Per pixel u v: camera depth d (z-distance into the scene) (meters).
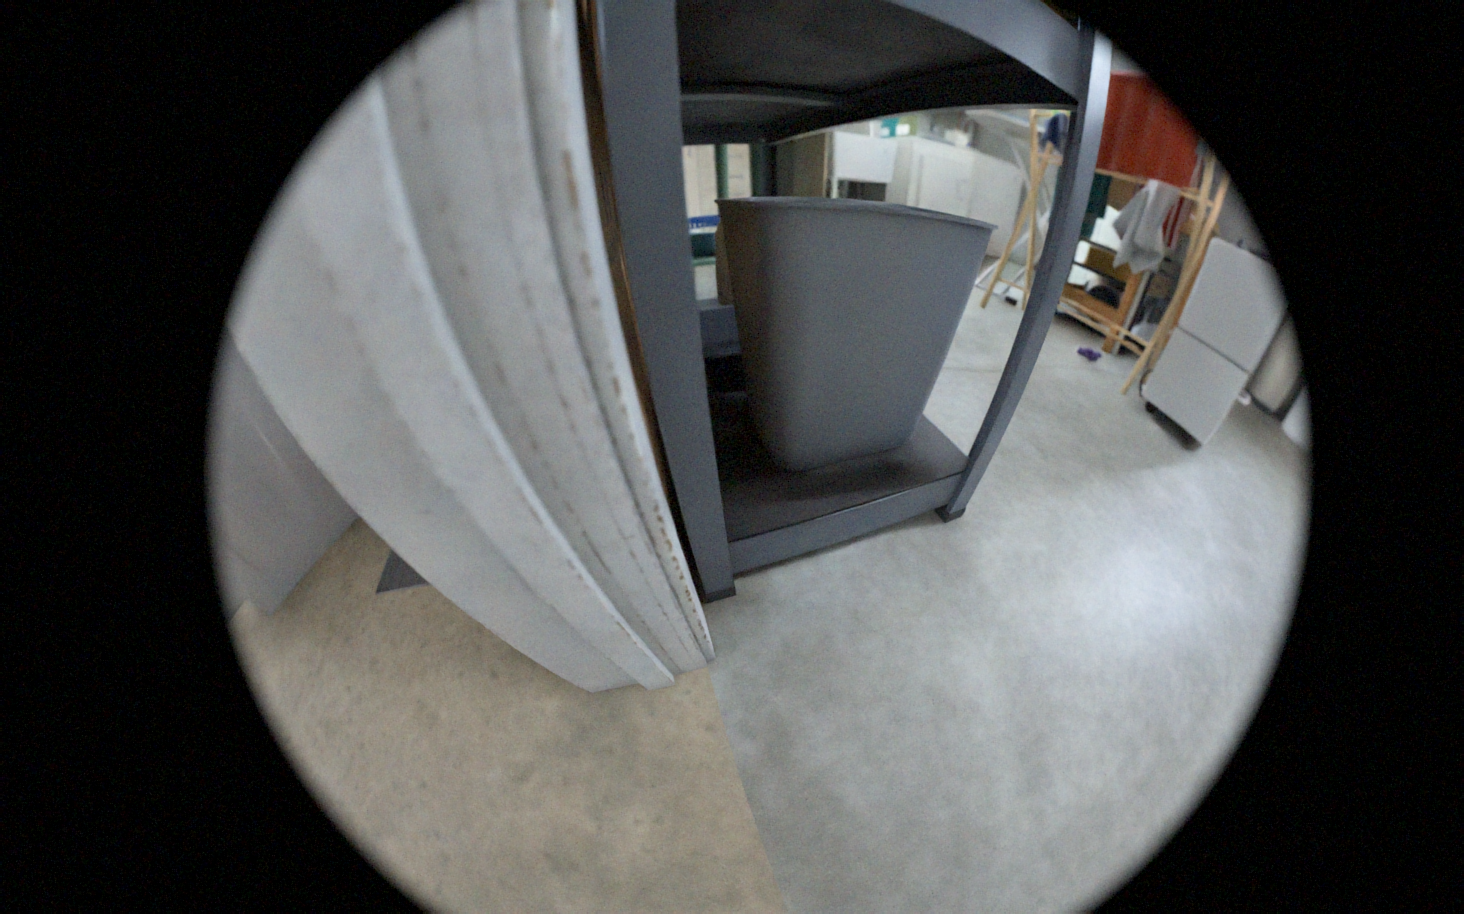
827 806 0.250
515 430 0.121
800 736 0.304
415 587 0.404
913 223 0.244
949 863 0.190
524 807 0.228
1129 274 0.956
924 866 0.193
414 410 0.090
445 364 0.086
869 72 0.283
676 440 0.249
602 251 0.132
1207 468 0.559
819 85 0.354
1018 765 0.248
